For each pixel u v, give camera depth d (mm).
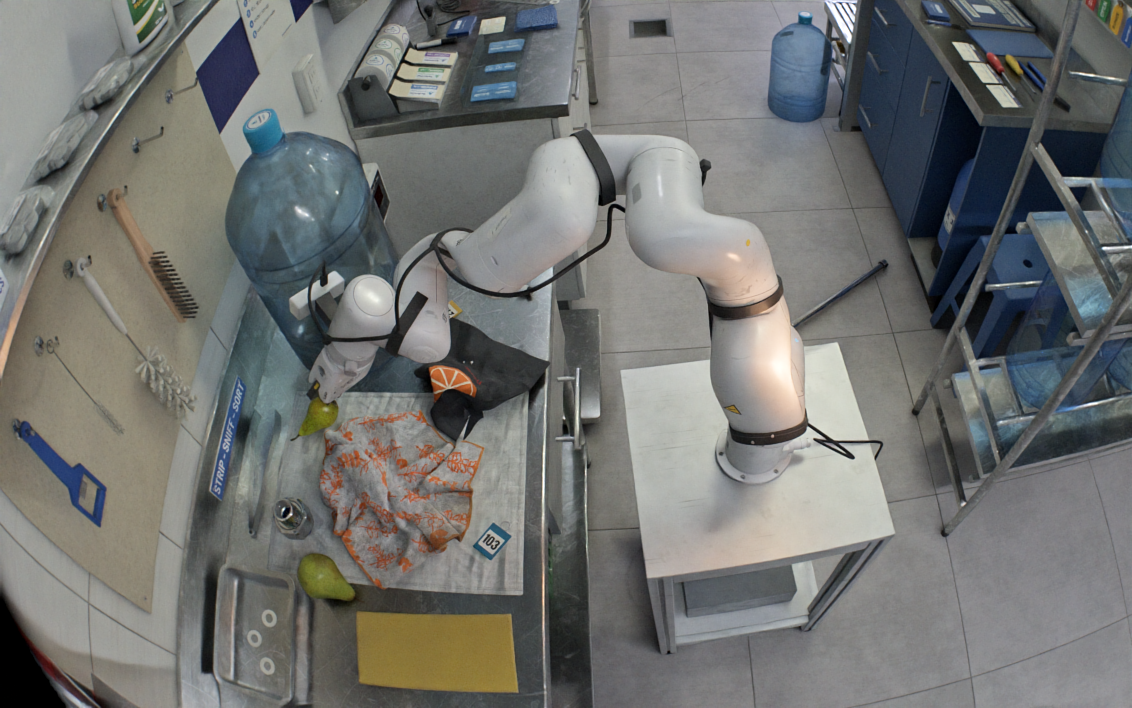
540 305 1248
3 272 353
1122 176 1662
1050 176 1179
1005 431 1678
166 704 537
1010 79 1779
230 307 1053
